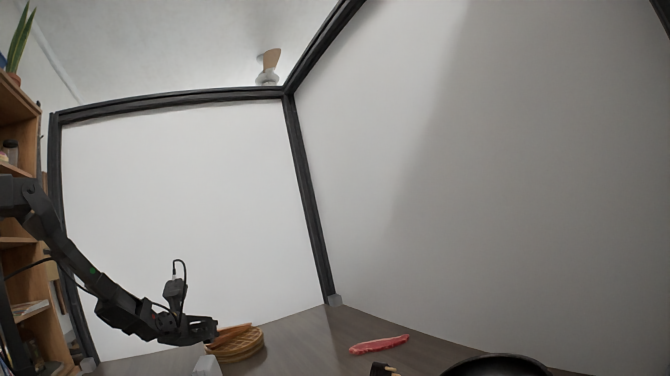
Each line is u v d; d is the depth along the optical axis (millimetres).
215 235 827
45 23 859
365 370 473
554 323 291
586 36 192
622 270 201
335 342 628
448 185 455
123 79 1809
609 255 218
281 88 957
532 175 312
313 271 960
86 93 1735
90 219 647
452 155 435
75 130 642
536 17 242
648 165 163
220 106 885
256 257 877
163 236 752
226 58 2072
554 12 217
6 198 169
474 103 374
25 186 197
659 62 119
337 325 734
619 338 194
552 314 295
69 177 623
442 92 424
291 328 774
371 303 747
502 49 305
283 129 982
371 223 687
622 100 177
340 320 766
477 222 411
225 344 632
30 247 724
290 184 966
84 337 550
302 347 632
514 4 262
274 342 689
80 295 596
